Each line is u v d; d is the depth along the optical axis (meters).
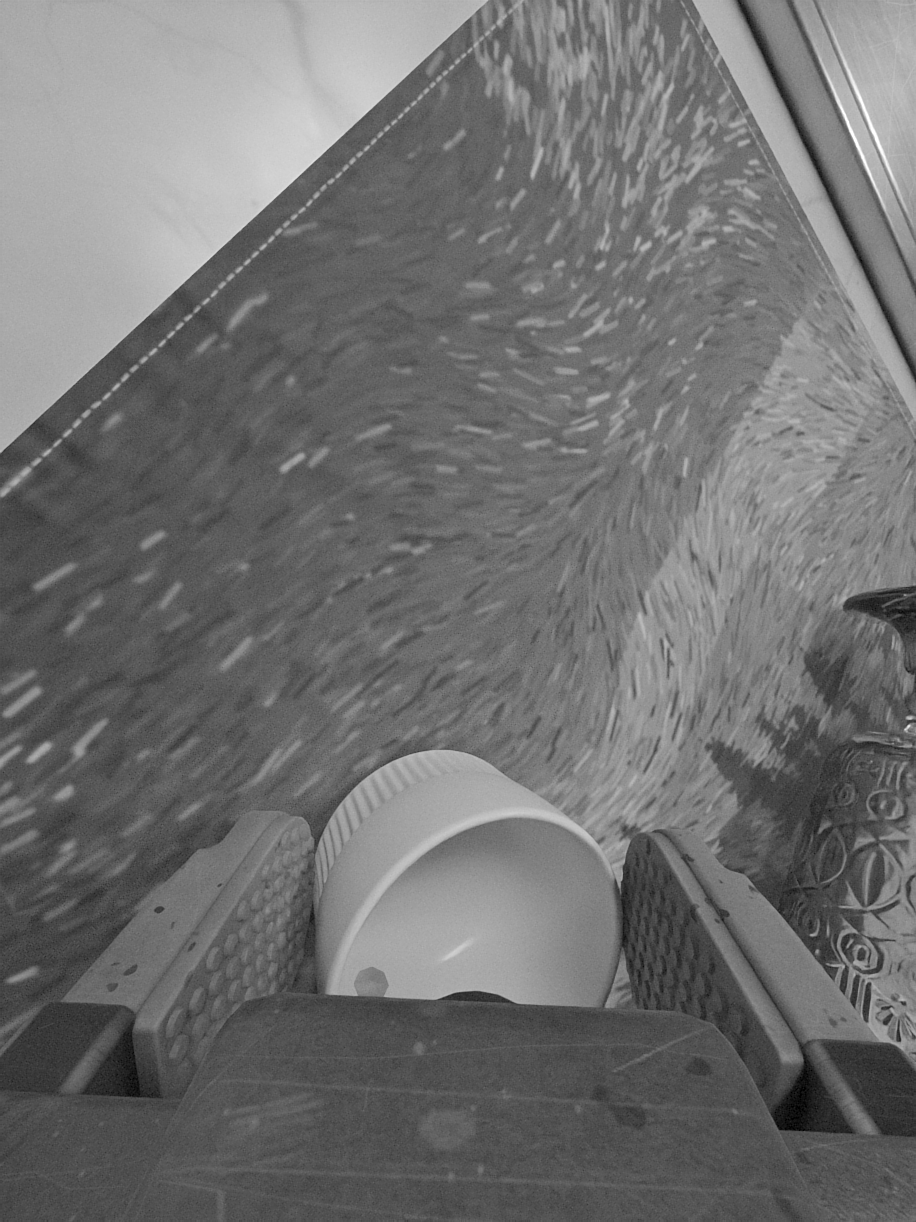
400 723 0.128
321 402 0.116
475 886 0.132
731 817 0.181
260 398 0.111
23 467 0.095
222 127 0.107
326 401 0.116
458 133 0.126
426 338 0.125
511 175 0.132
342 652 0.121
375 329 0.120
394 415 0.123
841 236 0.192
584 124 0.140
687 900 0.076
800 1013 0.057
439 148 0.124
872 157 0.178
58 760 0.100
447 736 0.134
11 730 0.096
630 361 0.151
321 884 0.105
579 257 0.142
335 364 0.117
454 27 0.126
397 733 0.128
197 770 0.110
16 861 0.098
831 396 0.191
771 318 0.175
